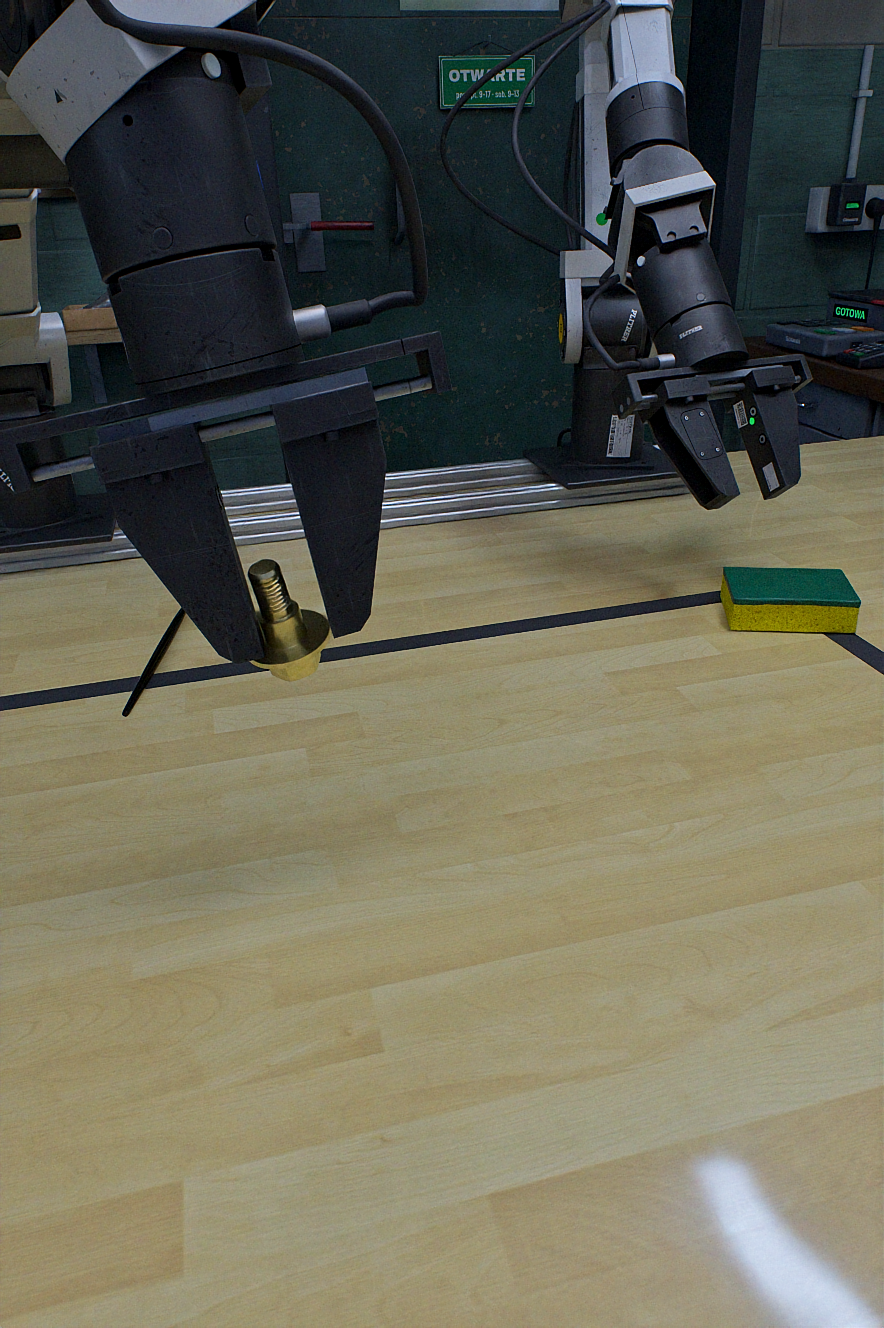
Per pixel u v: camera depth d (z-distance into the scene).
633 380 0.613
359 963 0.359
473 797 0.454
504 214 2.003
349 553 0.328
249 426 0.315
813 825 0.425
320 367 0.309
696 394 0.618
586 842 0.420
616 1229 0.265
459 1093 0.306
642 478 0.847
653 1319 0.243
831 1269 0.253
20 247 0.602
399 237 1.933
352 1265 0.258
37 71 0.262
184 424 0.306
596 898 0.387
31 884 0.407
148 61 0.257
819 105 1.883
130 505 0.309
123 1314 0.249
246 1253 0.262
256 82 0.291
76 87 0.263
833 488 0.878
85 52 0.257
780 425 0.641
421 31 1.819
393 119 1.873
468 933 0.371
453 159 1.931
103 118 0.267
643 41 0.677
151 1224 0.270
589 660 0.580
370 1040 0.326
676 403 0.620
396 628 0.632
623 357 0.832
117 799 0.463
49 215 1.641
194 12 0.264
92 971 0.360
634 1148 0.286
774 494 0.644
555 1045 0.322
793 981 0.343
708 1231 0.263
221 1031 0.332
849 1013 0.330
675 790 0.453
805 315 2.071
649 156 0.638
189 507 0.313
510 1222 0.267
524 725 0.513
